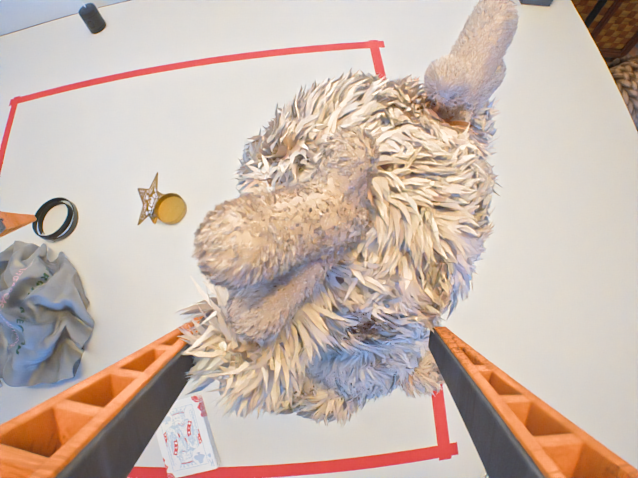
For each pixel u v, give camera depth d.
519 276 0.471
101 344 0.452
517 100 0.554
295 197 0.065
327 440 0.417
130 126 0.551
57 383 0.436
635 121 0.781
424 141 0.086
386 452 0.411
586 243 0.482
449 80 0.086
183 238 0.494
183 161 0.529
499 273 0.472
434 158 0.085
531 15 0.616
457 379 0.083
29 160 0.539
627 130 0.539
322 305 0.092
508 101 0.554
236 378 0.082
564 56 0.586
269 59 0.583
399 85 0.094
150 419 0.066
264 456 0.411
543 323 0.451
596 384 0.424
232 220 0.054
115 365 0.071
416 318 0.099
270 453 0.413
